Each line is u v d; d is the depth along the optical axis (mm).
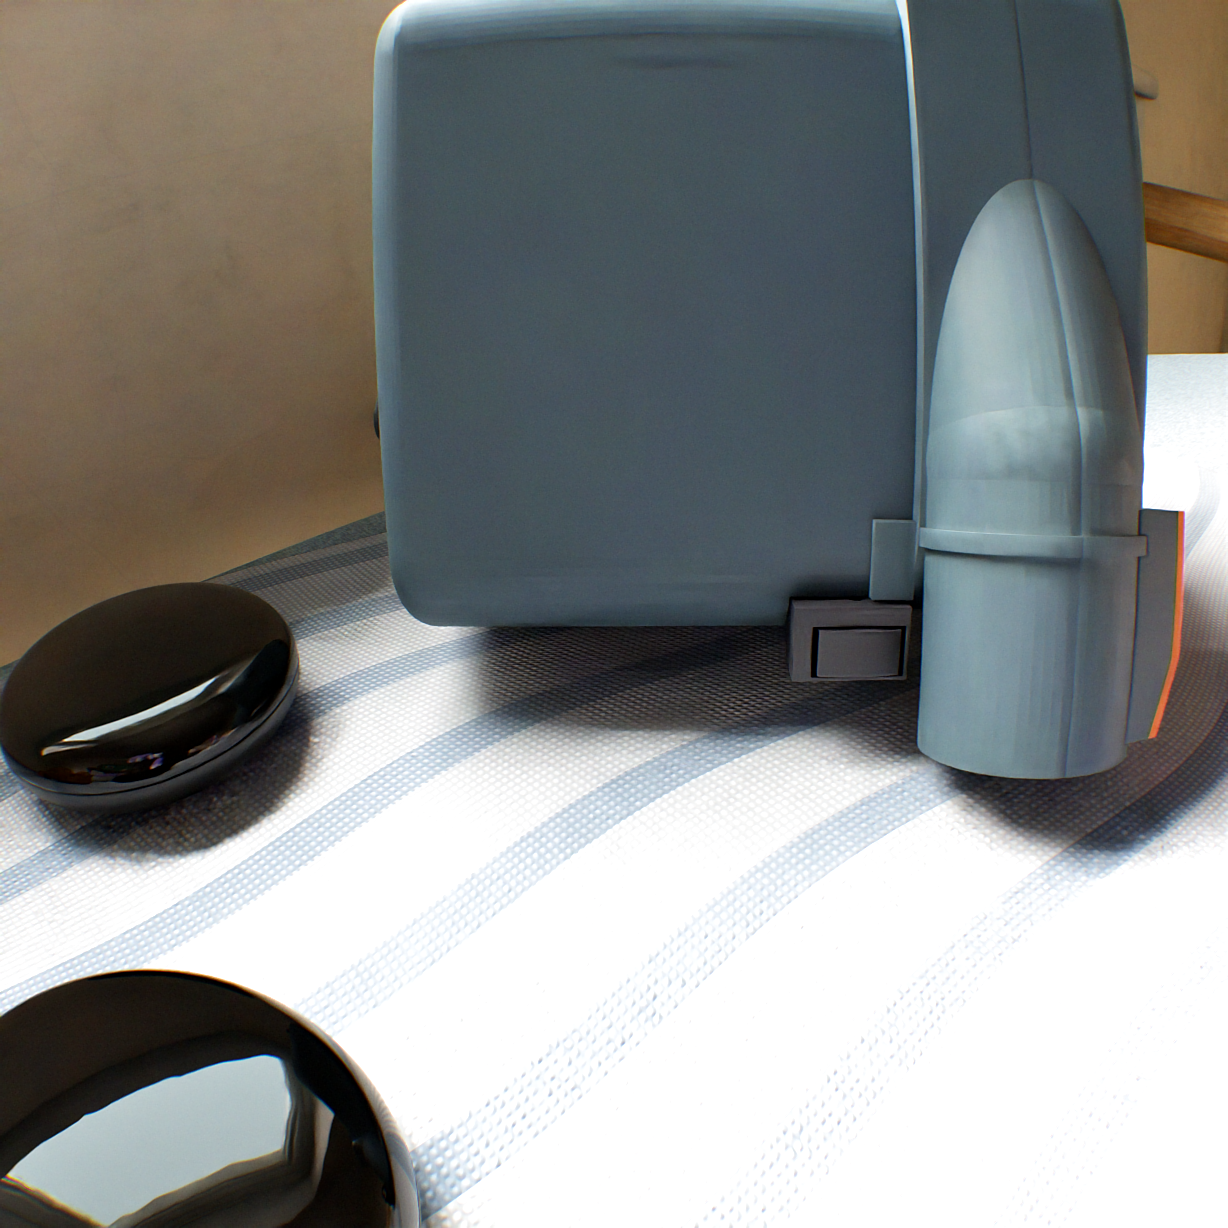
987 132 123
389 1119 83
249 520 295
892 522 144
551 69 127
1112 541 120
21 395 221
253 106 238
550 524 149
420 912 128
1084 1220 76
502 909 129
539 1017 112
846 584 151
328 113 257
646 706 173
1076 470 119
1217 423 333
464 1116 98
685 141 130
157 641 152
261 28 226
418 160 133
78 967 112
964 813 143
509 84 128
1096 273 125
